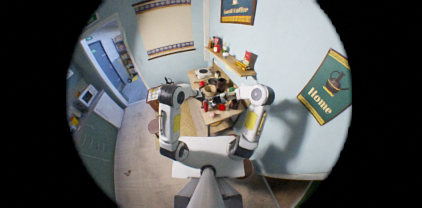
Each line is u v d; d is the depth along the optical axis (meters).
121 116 1.459
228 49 0.981
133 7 0.560
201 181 0.133
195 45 1.493
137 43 1.009
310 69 0.255
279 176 0.490
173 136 0.289
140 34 0.932
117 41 1.708
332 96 0.155
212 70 1.600
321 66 0.186
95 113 0.735
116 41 1.683
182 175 0.324
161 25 0.986
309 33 0.184
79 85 0.562
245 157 0.304
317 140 0.231
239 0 0.462
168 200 0.607
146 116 1.638
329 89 0.168
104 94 1.024
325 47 0.138
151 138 1.310
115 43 1.682
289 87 0.420
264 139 0.747
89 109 0.624
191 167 0.359
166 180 0.840
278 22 0.315
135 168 0.856
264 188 0.704
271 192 0.620
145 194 0.586
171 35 1.185
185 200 0.117
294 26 0.240
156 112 1.725
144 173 0.840
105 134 0.842
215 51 1.012
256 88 0.282
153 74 1.575
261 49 0.545
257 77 0.692
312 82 0.256
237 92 0.398
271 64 0.511
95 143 0.551
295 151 0.384
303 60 0.280
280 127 0.539
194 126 1.542
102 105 0.930
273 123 0.612
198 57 1.713
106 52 1.369
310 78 0.268
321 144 0.200
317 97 0.239
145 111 1.730
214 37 1.115
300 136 0.358
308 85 0.283
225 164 0.372
